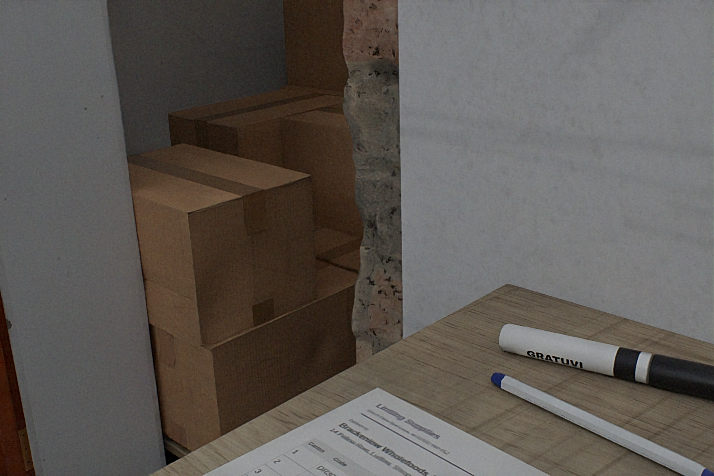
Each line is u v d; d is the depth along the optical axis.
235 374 1.505
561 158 0.572
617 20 0.519
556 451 0.426
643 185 0.537
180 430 1.604
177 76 2.354
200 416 1.539
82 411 1.487
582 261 0.583
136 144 2.306
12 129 1.289
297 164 2.021
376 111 0.685
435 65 0.624
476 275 0.652
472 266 0.652
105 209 1.434
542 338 0.508
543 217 0.595
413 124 0.654
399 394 0.482
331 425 0.454
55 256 1.386
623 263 0.562
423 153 0.655
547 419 0.453
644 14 0.507
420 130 0.651
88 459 1.518
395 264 0.715
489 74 0.594
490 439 0.438
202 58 2.401
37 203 1.344
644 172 0.534
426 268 0.686
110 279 1.471
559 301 0.592
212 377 1.474
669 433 0.437
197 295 1.415
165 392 1.605
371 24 0.652
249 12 2.486
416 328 0.713
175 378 1.564
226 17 2.431
